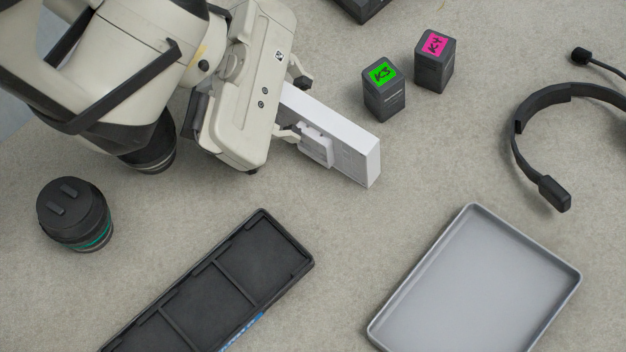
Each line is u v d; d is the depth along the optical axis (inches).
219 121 37.55
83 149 44.76
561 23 45.39
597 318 38.99
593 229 40.68
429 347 38.87
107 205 40.96
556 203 39.65
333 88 44.99
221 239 42.07
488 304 39.44
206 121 37.76
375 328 39.38
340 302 40.26
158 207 43.06
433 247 39.94
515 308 39.26
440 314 39.43
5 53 26.62
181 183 43.49
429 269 40.34
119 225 42.84
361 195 42.38
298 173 43.16
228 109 37.92
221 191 43.12
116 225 42.85
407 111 44.07
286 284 40.10
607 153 42.19
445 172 42.50
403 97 43.11
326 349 39.42
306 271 40.61
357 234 41.57
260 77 39.41
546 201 41.44
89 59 31.90
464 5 46.38
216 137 37.49
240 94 38.64
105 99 31.00
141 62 31.81
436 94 44.32
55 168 44.45
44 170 44.45
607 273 39.78
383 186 42.48
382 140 43.52
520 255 40.25
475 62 44.89
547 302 39.26
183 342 39.85
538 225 40.98
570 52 44.64
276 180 43.11
